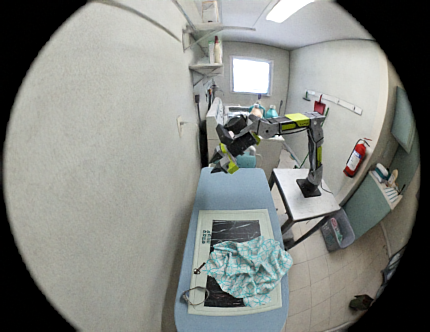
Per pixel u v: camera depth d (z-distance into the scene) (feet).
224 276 0.974
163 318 0.813
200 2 1.223
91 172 0.514
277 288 0.767
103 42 0.258
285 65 5.782
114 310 0.275
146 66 0.856
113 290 0.409
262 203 1.705
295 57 4.601
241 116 1.178
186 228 2.594
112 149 0.696
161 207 1.496
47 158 0.194
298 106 6.225
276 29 2.567
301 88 5.337
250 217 1.541
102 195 0.601
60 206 0.263
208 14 1.178
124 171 0.843
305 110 5.546
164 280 1.255
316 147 1.237
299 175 2.259
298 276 2.354
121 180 0.807
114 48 0.385
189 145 2.814
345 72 1.617
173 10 0.713
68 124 0.301
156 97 1.207
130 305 0.469
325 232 3.098
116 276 0.517
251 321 0.507
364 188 2.088
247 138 1.273
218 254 1.127
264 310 0.587
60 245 0.187
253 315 0.566
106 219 0.607
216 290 0.853
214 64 2.092
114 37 0.310
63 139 0.287
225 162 1.301
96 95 0.444
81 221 0.392
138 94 0.881
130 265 0.727
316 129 1.099
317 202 1.672
